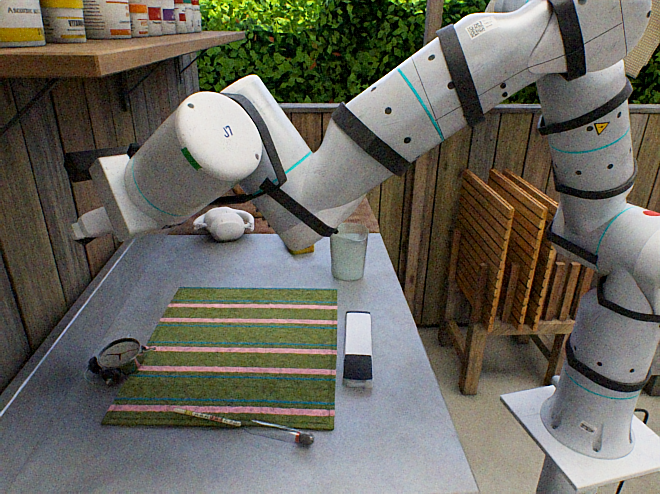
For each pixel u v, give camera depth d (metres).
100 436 0.711
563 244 0.802
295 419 0.740
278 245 1.330
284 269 1.200
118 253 1.044
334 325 0.972
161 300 1.060
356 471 0.660
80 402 0.774
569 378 0.847
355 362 0.815
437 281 2.336
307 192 0.575
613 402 0.803
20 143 0.723
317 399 0.780
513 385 2.078
